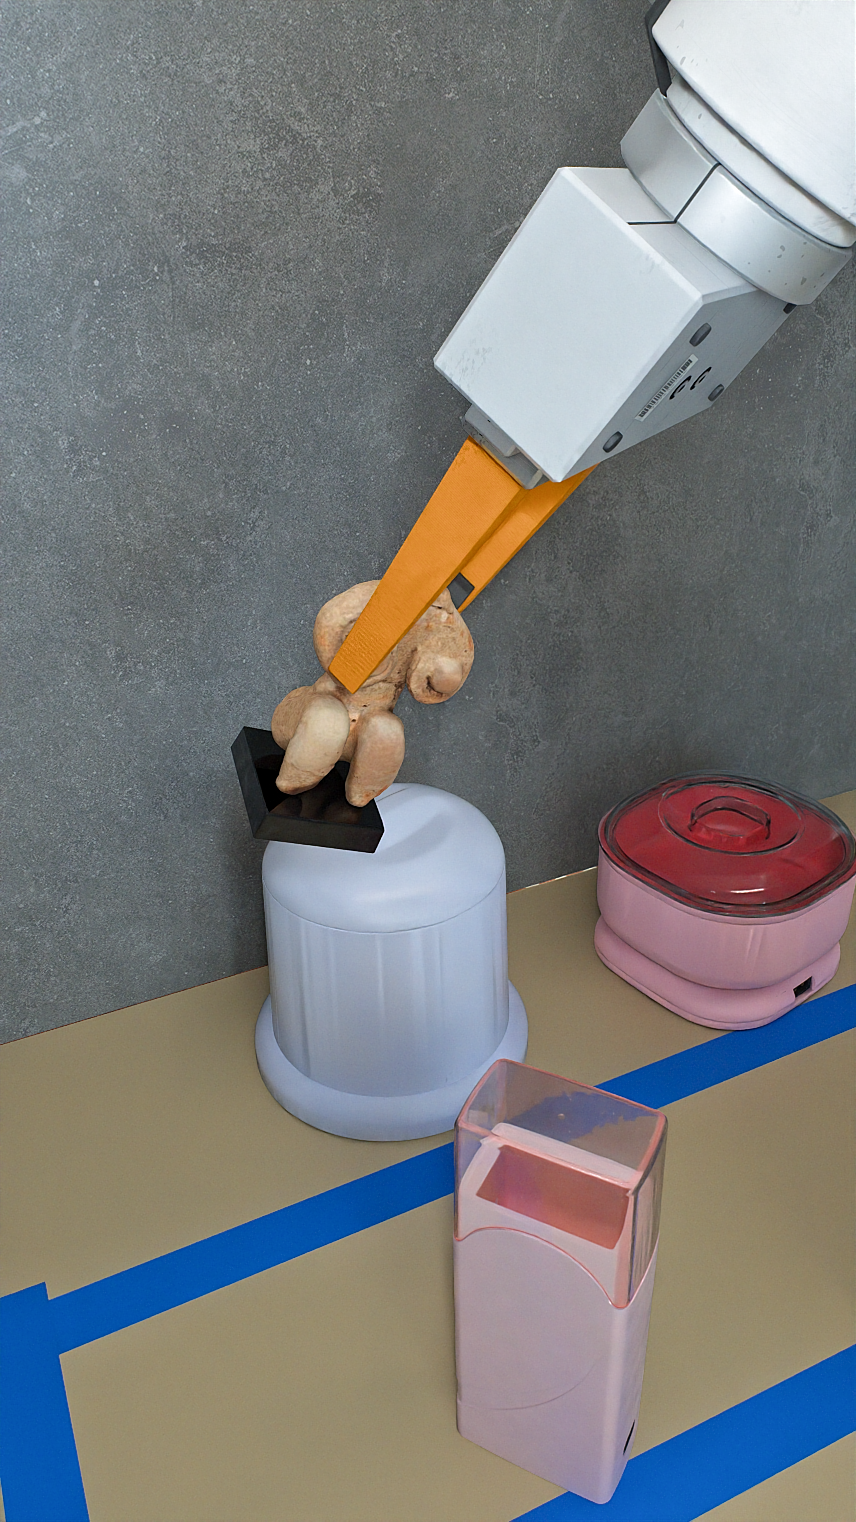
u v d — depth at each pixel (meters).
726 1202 0.676
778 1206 0.673
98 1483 0.543
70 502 0.666
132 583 0.702
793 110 0.260
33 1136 0.730
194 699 0.753
